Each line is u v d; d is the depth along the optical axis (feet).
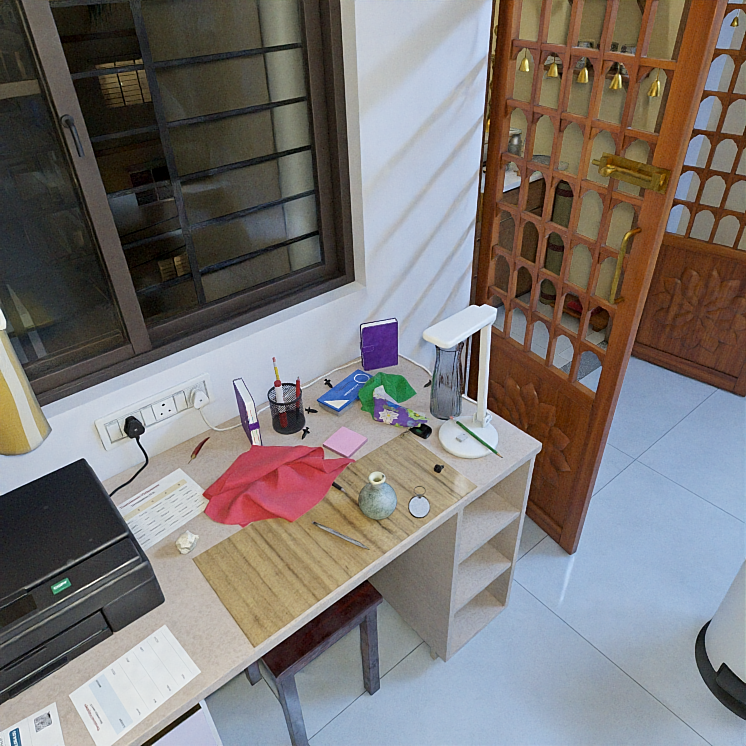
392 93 4.551
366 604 4.571
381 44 4.298
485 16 4.807
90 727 2.971
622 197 4.519
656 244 4.420
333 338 5.315
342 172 4.761
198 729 3.314
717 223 7.935
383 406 4.866
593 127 4.546
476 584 5.242
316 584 3.595
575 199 4.903
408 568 5.250
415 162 5.017
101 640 3.302
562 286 5.361
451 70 4.827
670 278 8.697
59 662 3.159
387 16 4.229
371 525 3.947
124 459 4.449
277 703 5.414
